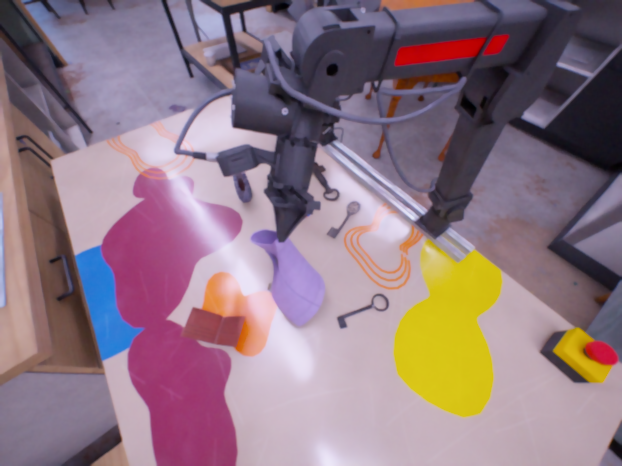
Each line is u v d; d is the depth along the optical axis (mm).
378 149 1810
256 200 714
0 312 457
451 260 606
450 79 1349
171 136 878
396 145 1931
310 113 284
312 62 230
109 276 588
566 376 471
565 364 458
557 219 1535
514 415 439
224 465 405
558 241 1361
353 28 213
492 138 369
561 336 483
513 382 466
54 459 786
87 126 1984
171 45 2963
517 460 407
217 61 2168
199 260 609
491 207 1590
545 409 443
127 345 505
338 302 551
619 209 1103
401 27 226
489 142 375
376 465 404
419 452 413
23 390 465
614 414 439
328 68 247
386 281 577
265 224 668
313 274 469
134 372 479
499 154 1867
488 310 539
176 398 455
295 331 518
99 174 776
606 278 1272
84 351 566
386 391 459
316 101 242
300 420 437
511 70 276
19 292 477
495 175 1746
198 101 2291
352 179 758
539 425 431
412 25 227
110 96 2345
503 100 293
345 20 247
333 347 501
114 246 633
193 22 2473
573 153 1858
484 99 315
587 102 1621
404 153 1880
